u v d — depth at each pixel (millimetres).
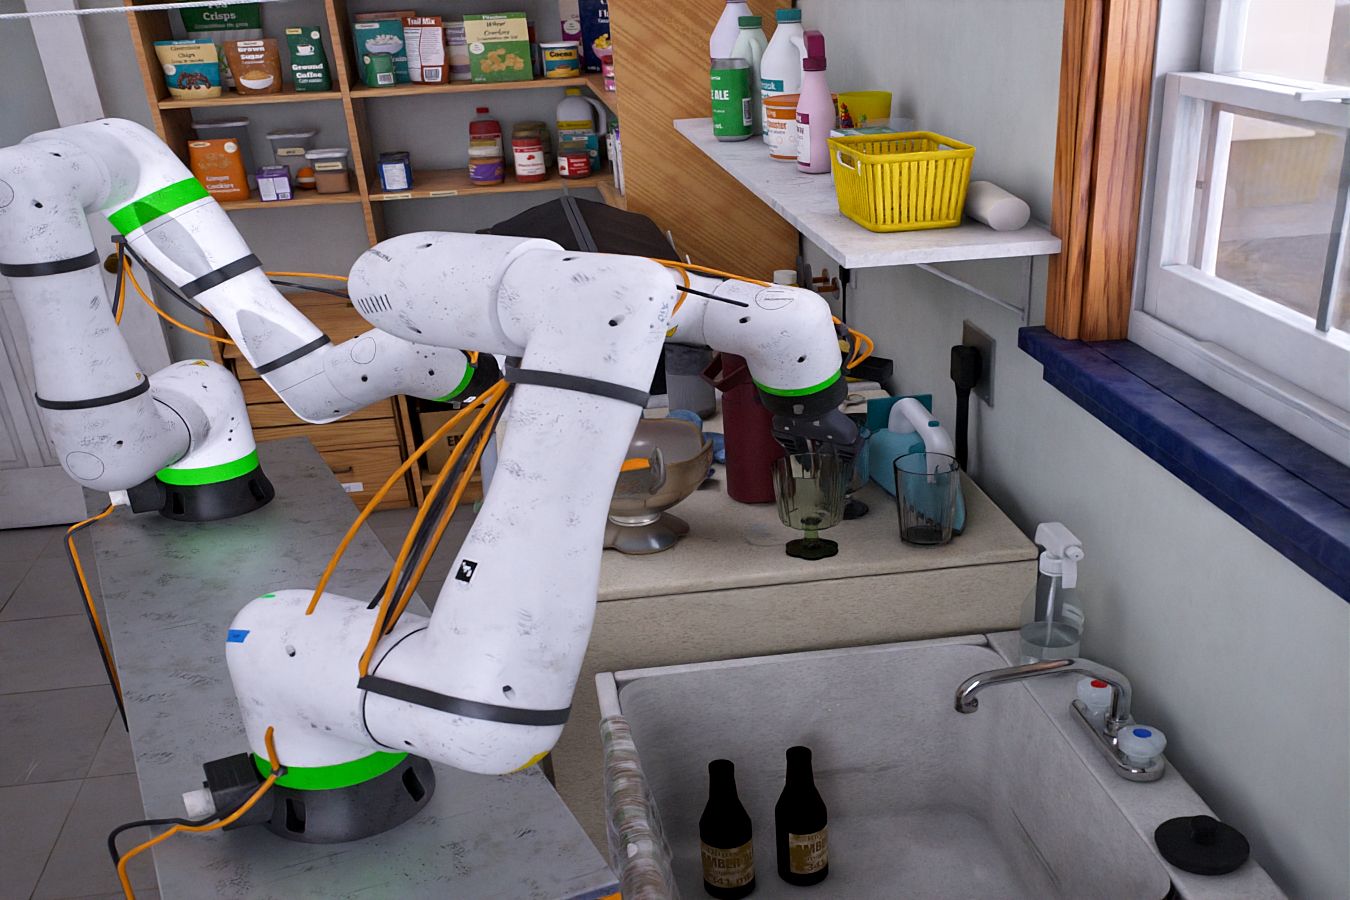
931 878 1679
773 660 1660
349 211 3982
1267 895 1224
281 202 3557
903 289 2270
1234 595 1314
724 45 2576
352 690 1086
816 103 2008
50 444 3919
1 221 1547
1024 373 1780
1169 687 1482
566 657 1075
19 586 3664
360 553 1779
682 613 1665
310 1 3702
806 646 1713
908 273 2230
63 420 1655
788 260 2983
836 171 1716
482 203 4023
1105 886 1398
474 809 1238
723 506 1858
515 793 1259
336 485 2012
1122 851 1352
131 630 1602
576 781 1765
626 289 1085
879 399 1918
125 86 3741
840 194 1727
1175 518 1414
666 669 1650
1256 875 1250
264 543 1823
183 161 3604
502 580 1059
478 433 1118
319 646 1117
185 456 1807
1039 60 1596
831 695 1686
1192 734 1443
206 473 1883
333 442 3934
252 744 1193
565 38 3722
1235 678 1335
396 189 3602
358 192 3628
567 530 1076
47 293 1590
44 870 2503
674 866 1716
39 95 3722
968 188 1671
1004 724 1653
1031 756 1574
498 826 1213
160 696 1454
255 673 1136
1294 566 1202
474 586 1065
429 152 3933
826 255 2776
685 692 1656
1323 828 1214
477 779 1283
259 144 3860
